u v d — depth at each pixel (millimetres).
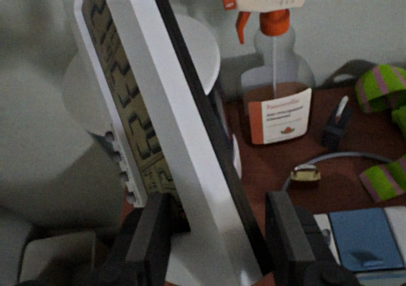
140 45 104
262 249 99
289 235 90
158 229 95
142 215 101
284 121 478
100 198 1081
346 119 479
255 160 535
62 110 679
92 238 1197
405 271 366
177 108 100
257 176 518
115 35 123
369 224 399
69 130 742
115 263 81
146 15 105
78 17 148
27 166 893
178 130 99
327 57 548
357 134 524
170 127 101
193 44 322
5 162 875
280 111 456
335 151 514
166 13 108
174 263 120
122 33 111
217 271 98
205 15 481
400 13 474
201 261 104
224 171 101
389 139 509
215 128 104
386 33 504
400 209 401
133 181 138
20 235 1223
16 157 851
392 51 534
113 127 143
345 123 475
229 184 100
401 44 522
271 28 359
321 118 553
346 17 481
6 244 1151
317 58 550
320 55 544
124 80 127
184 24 344
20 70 581
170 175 114
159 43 104
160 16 107
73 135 759
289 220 96
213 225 95
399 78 490
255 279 95
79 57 350
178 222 119
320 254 88
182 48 107
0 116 699
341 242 394
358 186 479
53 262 1280
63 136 763
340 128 473
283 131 499
